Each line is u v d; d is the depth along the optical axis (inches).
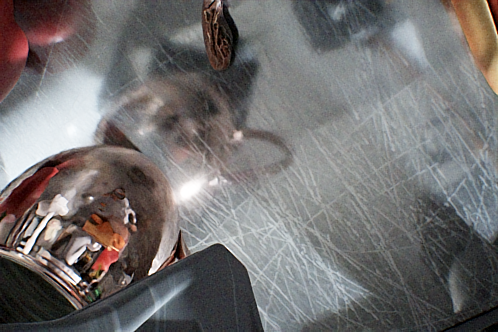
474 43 6.43
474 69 7.47
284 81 8.40
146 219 7.75
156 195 8.34
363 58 7.87
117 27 8.61
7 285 8.68
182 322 2.89
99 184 7.49
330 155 8.88
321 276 10.32
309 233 9.84
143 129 9.55
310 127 8.71
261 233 10.12
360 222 9.43
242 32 8.14
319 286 10.47
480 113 7.80
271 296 10.94
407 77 7.84
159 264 7.85
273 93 8.55
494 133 7.90
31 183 7.26
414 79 7.82
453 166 8.39
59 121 9.94
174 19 8.29
